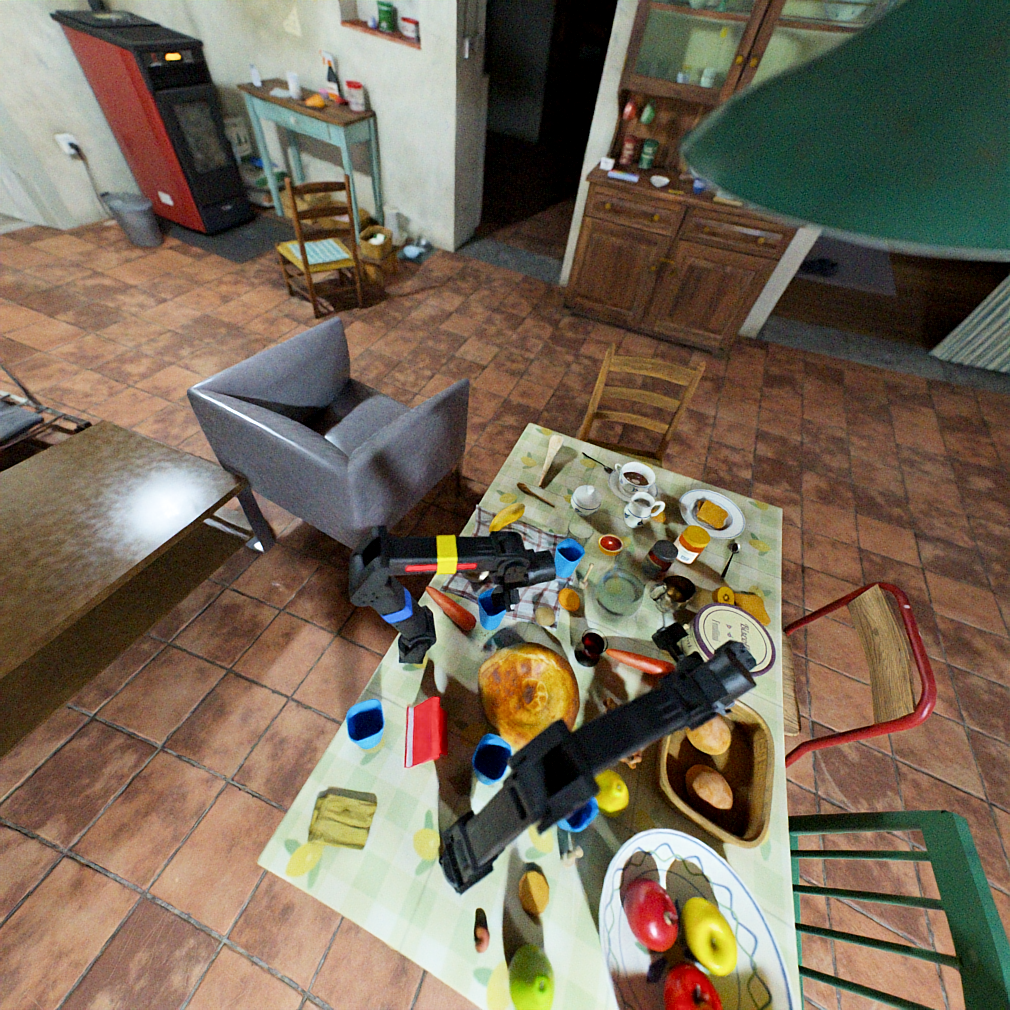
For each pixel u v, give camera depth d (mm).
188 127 3699
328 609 1952
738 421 3089
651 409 3086
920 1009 879
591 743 616
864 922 1542
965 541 2591
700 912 813
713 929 801
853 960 1488
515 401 3001
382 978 1343
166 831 1488
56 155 3483
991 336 3530
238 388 1736
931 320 4194
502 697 1022
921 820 977
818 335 3910
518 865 880
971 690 2058
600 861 897
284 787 1567
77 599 1447
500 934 826
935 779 1821
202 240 3808
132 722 1653
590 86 6093
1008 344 3523
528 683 1063
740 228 2993
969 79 370
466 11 3352
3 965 1330
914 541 2555
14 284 3136
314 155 4235
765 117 414
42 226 3607
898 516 2661
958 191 356
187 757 1602
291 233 4093
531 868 879
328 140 3693
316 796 913
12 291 3089
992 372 3713
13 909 1389
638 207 3108
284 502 1832
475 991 788
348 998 1319
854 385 3476
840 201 370
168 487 1731
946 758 1873
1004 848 1724
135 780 1558
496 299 3824
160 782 1558
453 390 1833
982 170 355
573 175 5932
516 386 3101
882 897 993
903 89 378
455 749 980
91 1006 1294
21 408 2284
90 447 1813
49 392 2586
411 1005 1323
